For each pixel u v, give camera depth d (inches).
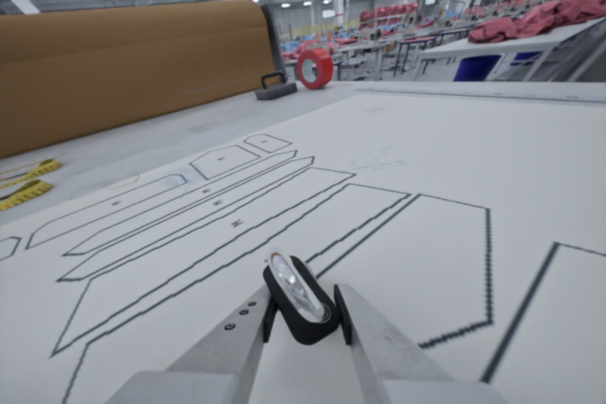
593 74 64.22
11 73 17.60
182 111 26.92
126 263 6.65
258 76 31.30
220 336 2.25
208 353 1.99
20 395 4.16
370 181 8.25
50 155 18.99
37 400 4.05
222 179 10.25
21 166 17.50
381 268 5.20
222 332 2.33
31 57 17.73
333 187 8.30
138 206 9.38
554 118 10.18
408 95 17.25
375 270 5.18
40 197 11.80
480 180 7.31
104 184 11.92
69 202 10.73
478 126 10.72
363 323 2.52
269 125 16.32
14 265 7.39
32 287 6.42
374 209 6.94
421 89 18.15
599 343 3.51
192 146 15.02
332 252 5.80
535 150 8.27
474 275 4.72
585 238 5.03
